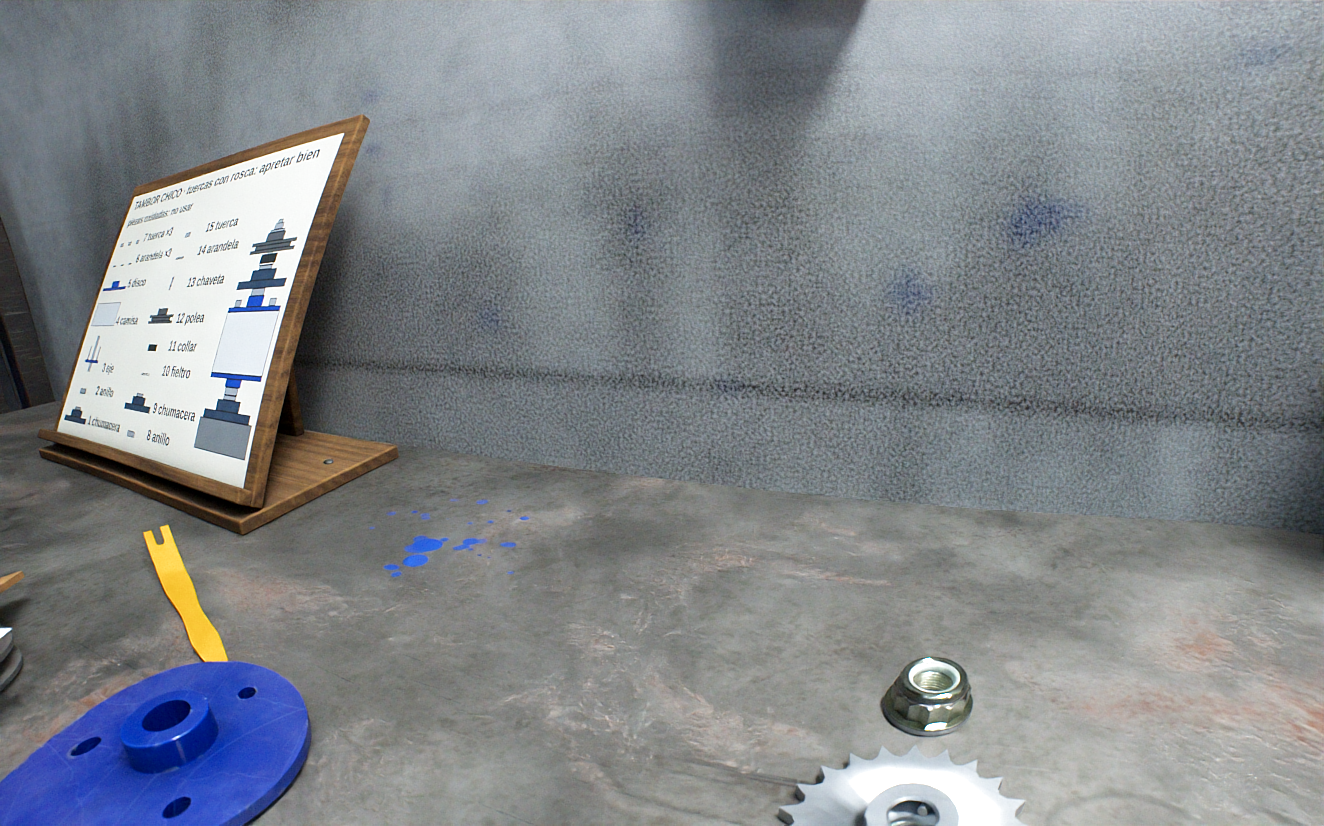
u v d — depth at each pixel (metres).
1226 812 0.191
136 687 0.263
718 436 0.516
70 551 0.414
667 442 0.534
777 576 0.389
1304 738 0.218
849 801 0.212
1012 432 0.428
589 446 0.563
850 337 0.459
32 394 0.963
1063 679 0.263
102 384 0.609
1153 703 0.236
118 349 0.611
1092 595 0.323
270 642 0.325
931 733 0.245
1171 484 0.384
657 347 0.517
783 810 0.213
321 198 0.517
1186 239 0.347
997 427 0.431
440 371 0.606
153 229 0.646
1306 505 0.353
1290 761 0.209
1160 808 0.192
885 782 0.219
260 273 0.524
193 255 0.586
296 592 0.379
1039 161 0.376
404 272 0.595
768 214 0.459
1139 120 0.341
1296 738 0.218
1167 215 0.348
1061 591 0.333
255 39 0.610
